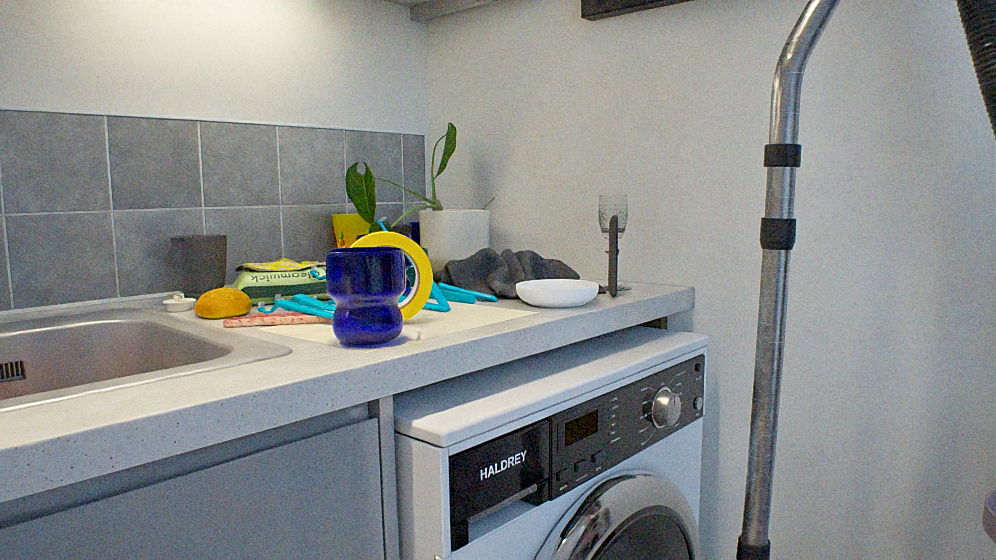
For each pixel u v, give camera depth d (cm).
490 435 72.6
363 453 68.1
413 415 71.9
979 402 88.9
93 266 104.9
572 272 120.3
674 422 99.1
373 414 70.1
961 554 91.8
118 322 89.7
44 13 97.4
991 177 85.5
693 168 113.6
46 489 45.2
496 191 143.7
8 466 43.3
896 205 93.5
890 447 97.1
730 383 113.0
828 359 101.9
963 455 90.7
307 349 71.6
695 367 107.6
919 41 89.3
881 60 92.7
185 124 114.0
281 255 129.6
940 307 91.1
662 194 117.9
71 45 100.6
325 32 133.7
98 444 47.6
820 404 103.4
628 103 120.5
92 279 104.9
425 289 84.3
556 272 113.1
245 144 122.3
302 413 60.2
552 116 132.0
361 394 64.9
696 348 107.3
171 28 111.5
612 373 89.1
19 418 49.0
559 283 105.1
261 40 123.8
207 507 56.1
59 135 99.8
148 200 110.4
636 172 120.9
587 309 94.1
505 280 108.5
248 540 59.2
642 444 96.7
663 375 99.8
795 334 105.0
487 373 88.6
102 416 49.6
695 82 111.7
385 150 146.1
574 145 129.2
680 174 115.3
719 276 112.5
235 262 122.7
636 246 122.5
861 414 99.4
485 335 77.7
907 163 92.0
